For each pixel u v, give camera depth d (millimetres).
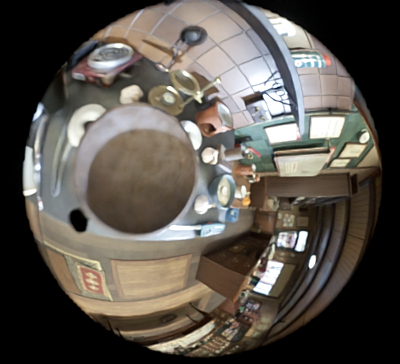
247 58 154
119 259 655
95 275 330
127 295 492
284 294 1593
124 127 150
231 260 1379
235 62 182
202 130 342
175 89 157
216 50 149
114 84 127
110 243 638
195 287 1362
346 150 204
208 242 1676
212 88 315
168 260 1091
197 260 1466
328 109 140
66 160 77
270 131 476
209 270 1286
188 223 301
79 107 75
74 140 75
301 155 452
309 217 2696
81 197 77
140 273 772
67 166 80
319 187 661
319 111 180
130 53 81
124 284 556
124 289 516
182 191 232
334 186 497
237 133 596
